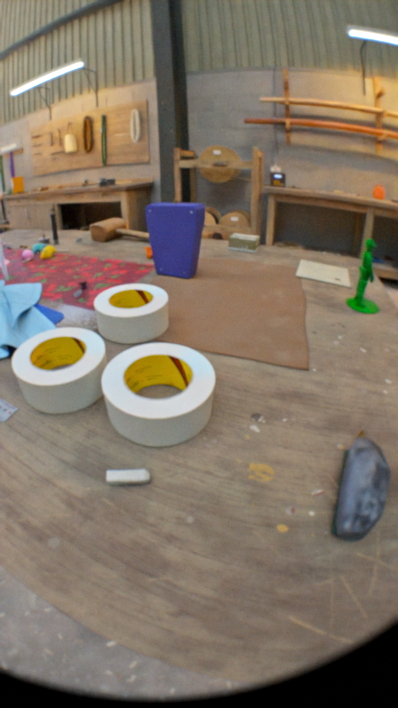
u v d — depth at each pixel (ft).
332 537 0.481
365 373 1.088
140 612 0.370
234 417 0.986
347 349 1.278
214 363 1.300
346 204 7.417
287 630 0.265
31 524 0.590
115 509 0.666
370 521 0.423
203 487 0.727
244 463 0.792
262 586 0.404
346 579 0.345
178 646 0.275
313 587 0.360
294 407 0.988
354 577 0.340
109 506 0.675
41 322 1.611
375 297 1.791
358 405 0.924
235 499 0.673
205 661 0.227
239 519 0.609
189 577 0.461
